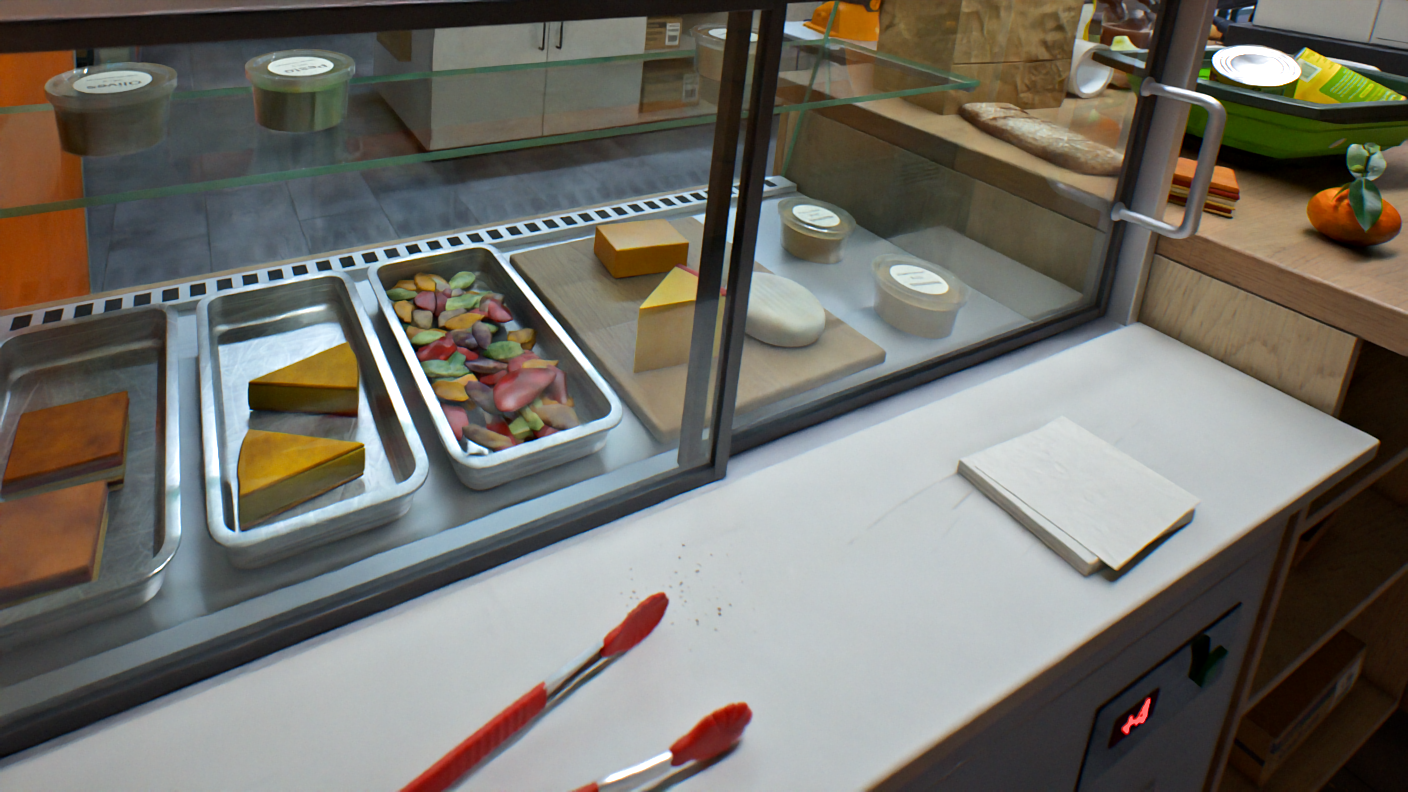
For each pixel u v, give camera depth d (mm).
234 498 582
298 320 806
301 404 669
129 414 663
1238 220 772
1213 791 749
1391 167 943
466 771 367
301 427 657
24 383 696
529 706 387
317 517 529
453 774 361
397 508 564
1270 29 1301
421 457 585
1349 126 856
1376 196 702
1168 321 763
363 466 605
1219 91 875
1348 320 645
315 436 648
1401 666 1046
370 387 703
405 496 552
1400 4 1169
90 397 682
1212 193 783
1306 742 991
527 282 891
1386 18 1184
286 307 816
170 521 521
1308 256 702
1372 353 1000
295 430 653
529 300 802
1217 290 726
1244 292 708
